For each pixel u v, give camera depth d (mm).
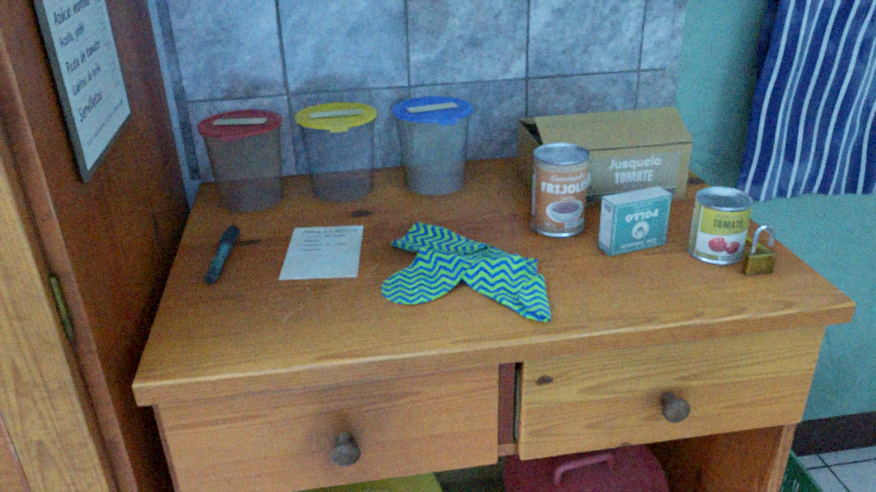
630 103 1290
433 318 852
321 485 876
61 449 754
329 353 797
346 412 831
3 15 599
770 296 875
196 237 1054
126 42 964
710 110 1337
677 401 866
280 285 928
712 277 918
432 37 1183
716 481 1190
